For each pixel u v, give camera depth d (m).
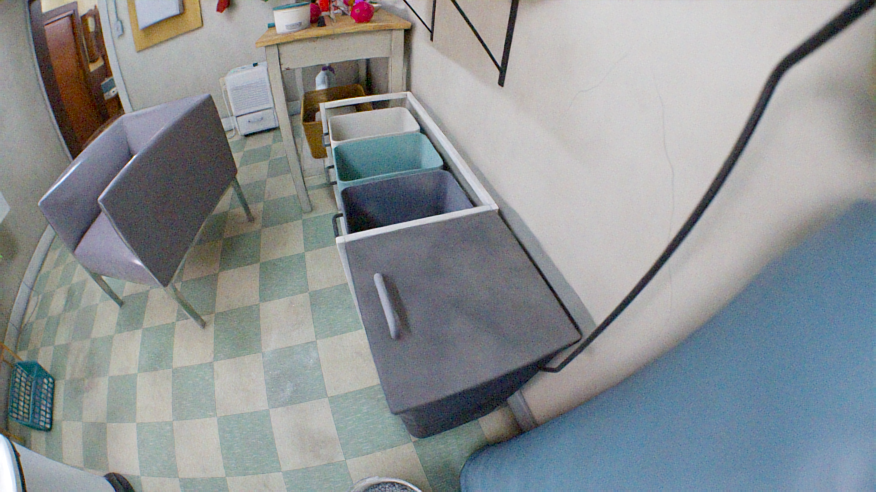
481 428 0.896
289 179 1.673
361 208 0.865
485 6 0.587
